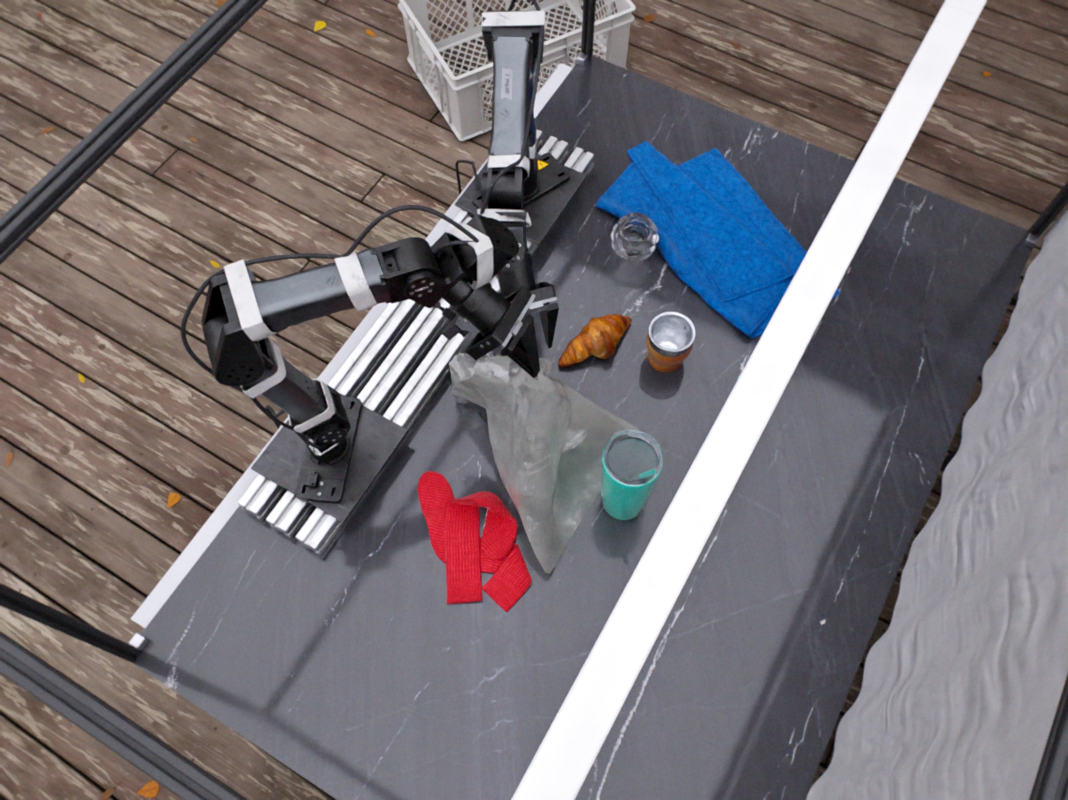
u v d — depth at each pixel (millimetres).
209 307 1107
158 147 2758
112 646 1310
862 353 1602
